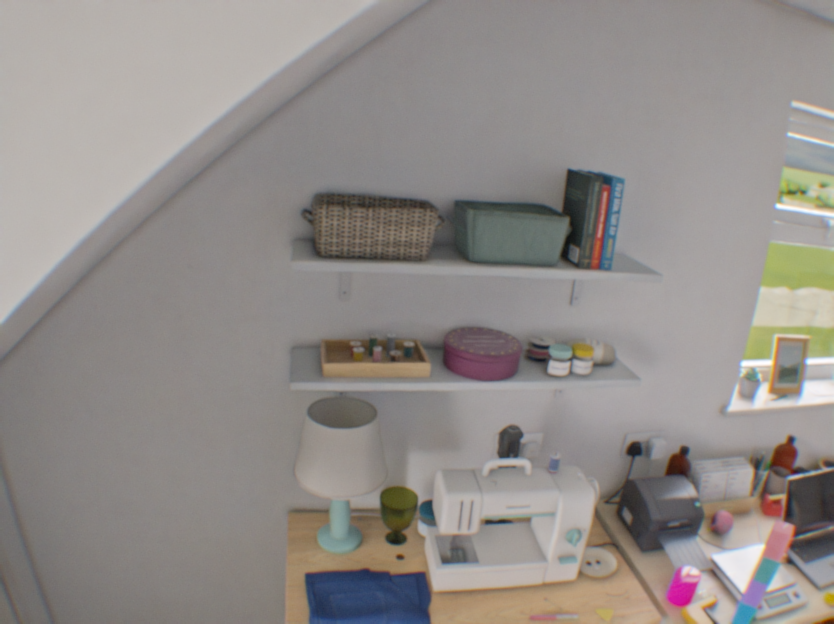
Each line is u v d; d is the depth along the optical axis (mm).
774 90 1548
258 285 1490
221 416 1589
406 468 1742
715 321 1767
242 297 1492
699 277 1704
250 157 1384
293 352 1525
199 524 1692
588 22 1406
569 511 1417
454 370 1481
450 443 1739
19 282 487
